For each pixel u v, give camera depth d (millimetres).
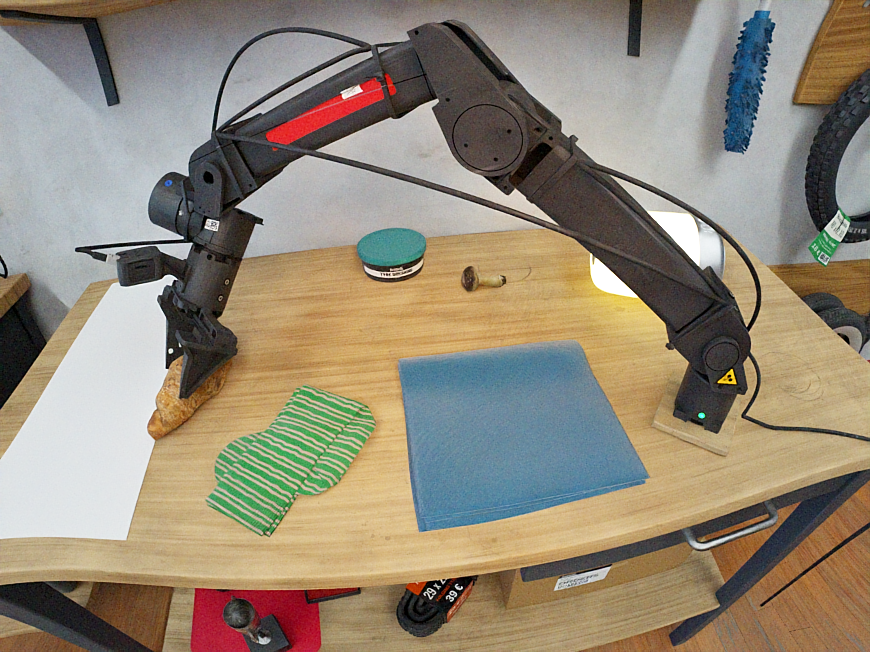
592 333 577
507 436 453
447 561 361
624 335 571
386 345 579
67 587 769
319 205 753
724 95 682
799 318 577
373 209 768
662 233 320
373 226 786
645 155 749
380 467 439
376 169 319
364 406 481
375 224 785
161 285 724
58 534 364
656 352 543
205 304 464
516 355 524
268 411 500
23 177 632
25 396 522
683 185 788
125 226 722
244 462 435
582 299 635
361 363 555
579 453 430
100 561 347
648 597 803
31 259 722
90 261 748
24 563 340
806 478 383
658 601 792
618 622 771
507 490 403
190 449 458
